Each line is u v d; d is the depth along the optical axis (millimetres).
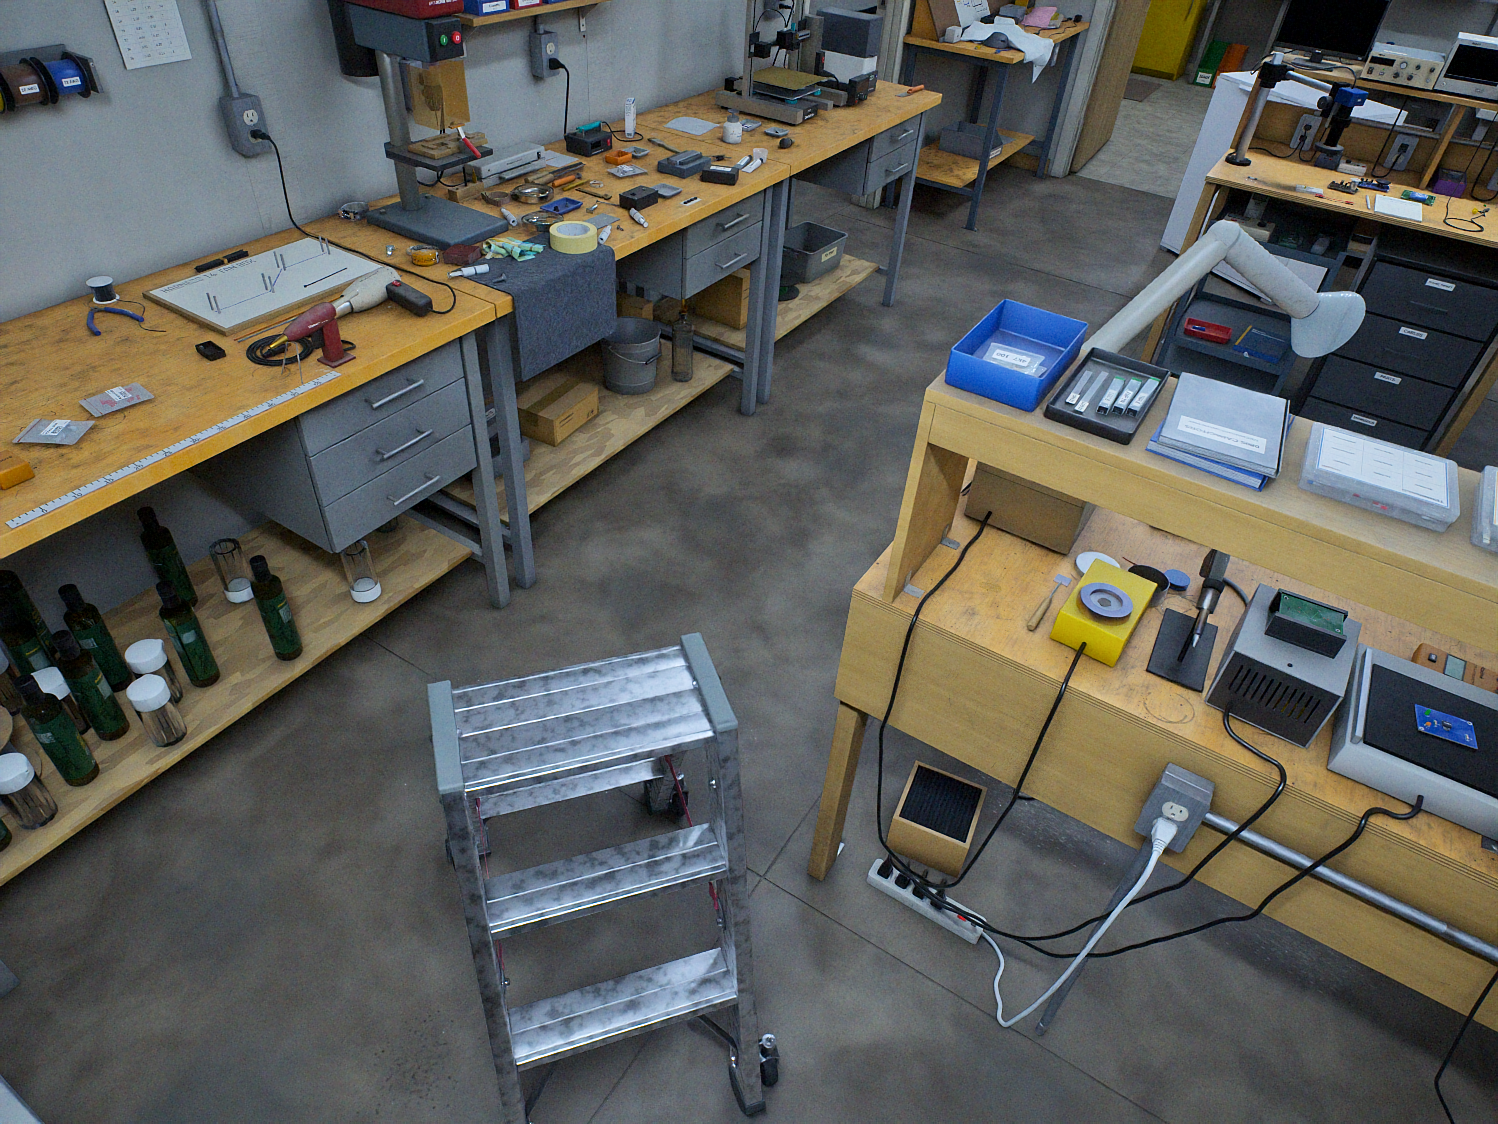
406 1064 1715
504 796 1826
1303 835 1283
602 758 1342
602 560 2823
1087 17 5397
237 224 2221
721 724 1380
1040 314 1332
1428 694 1308
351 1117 1644
